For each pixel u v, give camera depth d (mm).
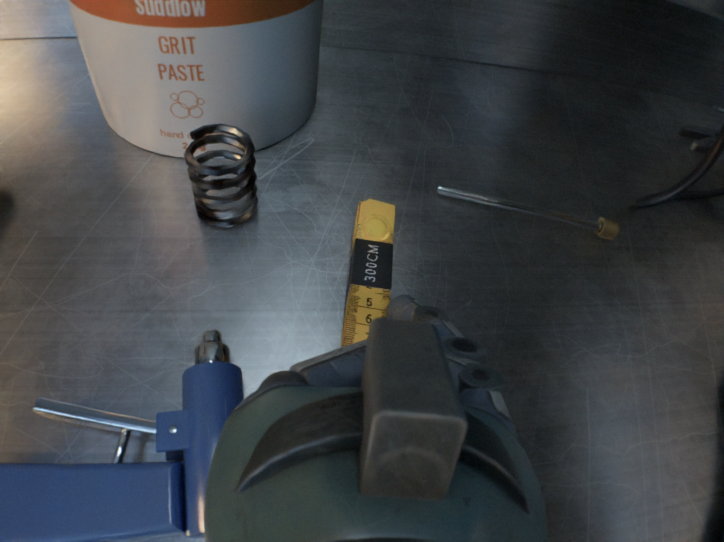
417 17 374
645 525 186
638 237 303
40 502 137
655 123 413
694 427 220
